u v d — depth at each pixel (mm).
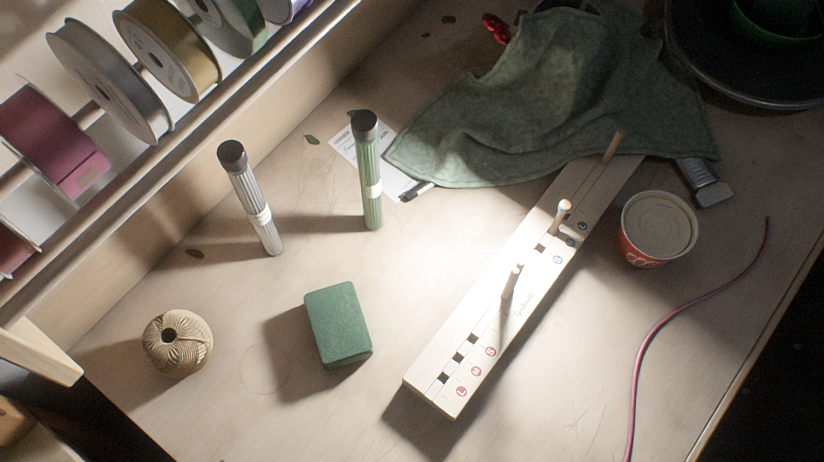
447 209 884
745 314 828
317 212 882
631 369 800
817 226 877
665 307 832
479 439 767
